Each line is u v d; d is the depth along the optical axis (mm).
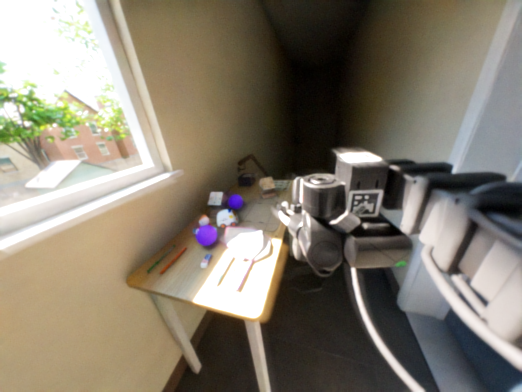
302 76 5074
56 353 478
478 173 122
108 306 597
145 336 737
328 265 204
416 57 1088
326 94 5088
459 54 755
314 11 2252
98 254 563
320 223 203
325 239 201
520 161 665
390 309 1146
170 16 797
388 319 1094
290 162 4855
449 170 151
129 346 672
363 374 880
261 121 2167
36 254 436
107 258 588
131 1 631
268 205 1038
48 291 458
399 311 1130
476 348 845
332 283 1361
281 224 848
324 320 1126
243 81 1601
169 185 828
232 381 905
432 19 947
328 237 200
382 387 833
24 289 420
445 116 823
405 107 1199
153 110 733
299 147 5953
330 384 860
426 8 1005
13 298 405
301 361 951
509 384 702
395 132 1336
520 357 58
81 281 524
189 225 926
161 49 758
